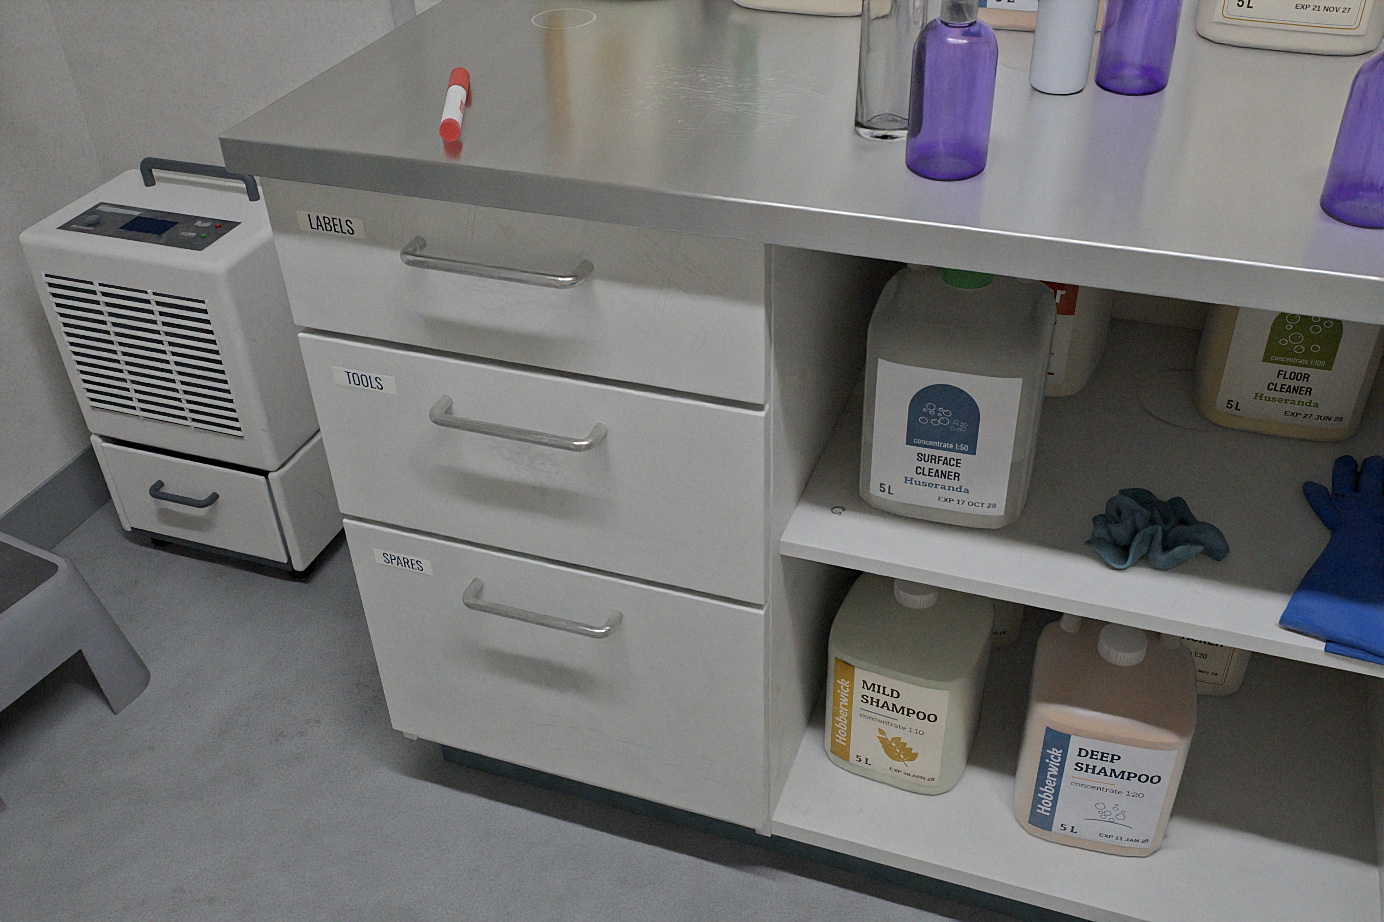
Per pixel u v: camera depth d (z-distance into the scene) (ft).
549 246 3.591
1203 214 3.058
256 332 5.781
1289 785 4.871
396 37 4.318
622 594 4.288
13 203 6.297
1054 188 3.201
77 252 5.715
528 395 3.931
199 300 5.616
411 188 3.534
